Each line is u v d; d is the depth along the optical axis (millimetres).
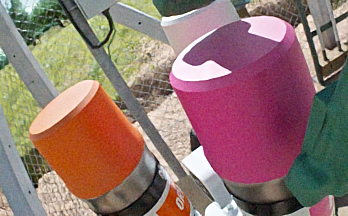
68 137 150
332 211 159
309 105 111
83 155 156
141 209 182
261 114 103
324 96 67
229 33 130
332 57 1561
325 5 1697
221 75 100
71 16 859
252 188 126
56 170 164
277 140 109
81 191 167
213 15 200
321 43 1517
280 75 99
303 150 84
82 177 161
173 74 122
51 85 1615
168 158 1188
